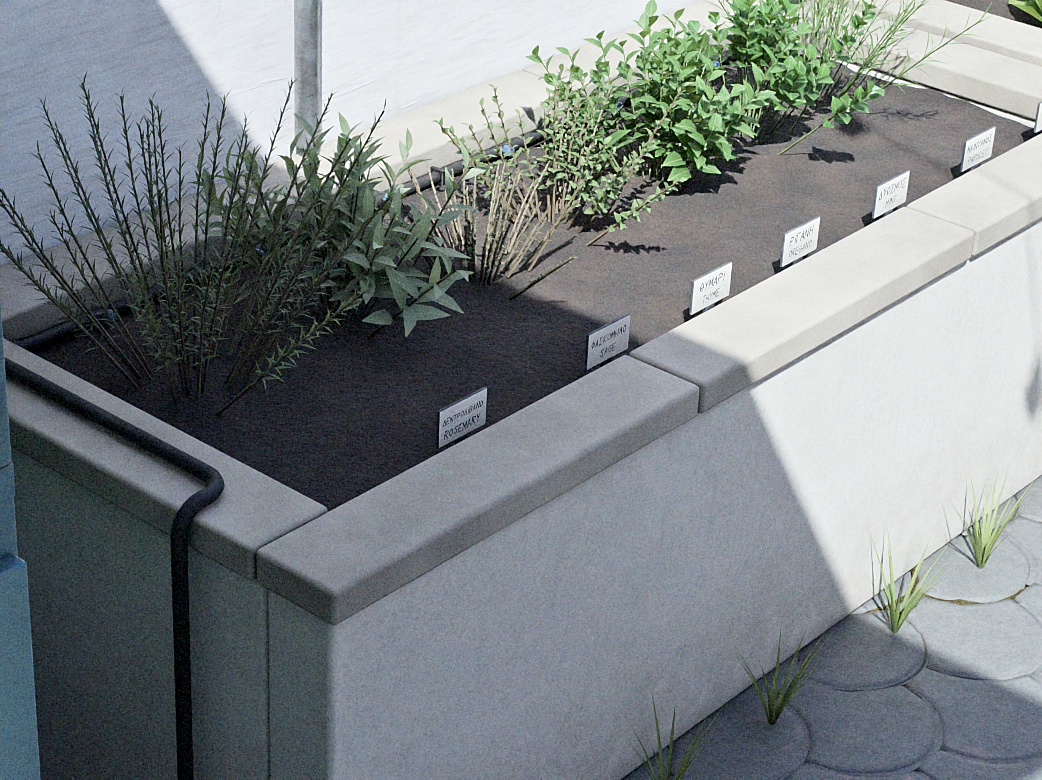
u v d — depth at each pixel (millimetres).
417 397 2571
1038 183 3043
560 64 3031
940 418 3046
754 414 2663
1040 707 2892
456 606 2334
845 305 2716
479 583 2351
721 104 3004
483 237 2955
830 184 3134
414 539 2235
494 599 2382
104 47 2724
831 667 2946
